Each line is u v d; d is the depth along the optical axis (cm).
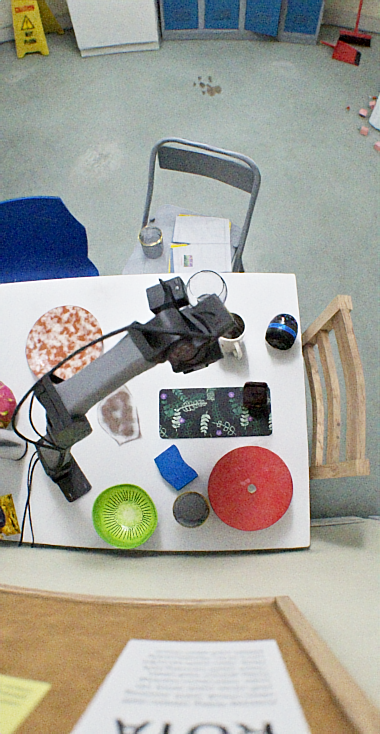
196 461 105.1
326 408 181.9
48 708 22.0
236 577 74.8
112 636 38.3
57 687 25.4
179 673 29.7
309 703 23.5
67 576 71.3
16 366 111.2
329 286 195.9
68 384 64.2
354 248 201.2
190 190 209.7
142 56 243.1
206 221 151.8
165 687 27.0
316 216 205.7
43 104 231.9
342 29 256.8
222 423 106.9
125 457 105.4
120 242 202.2
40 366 109.5
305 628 38.1
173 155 131.6
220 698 25.1
